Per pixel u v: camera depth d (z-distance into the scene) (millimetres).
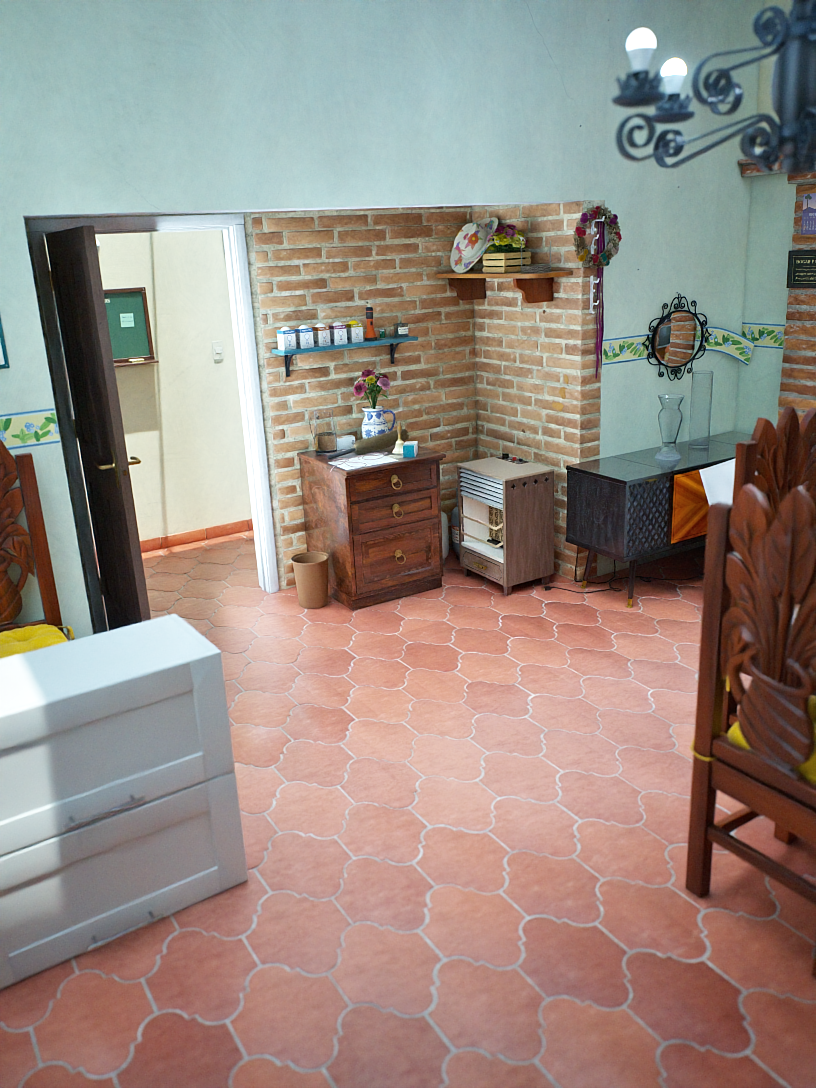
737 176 4835
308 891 2682
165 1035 2211
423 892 2653
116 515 3835
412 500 4736
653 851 2779
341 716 3673
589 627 4388
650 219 4598
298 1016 2246
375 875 2735
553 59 4076
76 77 3120
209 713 2526
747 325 5104
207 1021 2247
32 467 3269
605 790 3096
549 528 4838
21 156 3094
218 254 5623
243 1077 2088
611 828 2896
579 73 4165
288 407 4827
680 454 4781
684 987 2274
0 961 2354
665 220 4651
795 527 2072
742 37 4614
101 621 4576
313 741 3499
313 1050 2149
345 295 4831
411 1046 2146
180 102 3313
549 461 4960
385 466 4536
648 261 4660
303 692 3888
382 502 4634
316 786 3203
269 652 4292
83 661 2478
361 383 4822
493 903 2595
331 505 4689
